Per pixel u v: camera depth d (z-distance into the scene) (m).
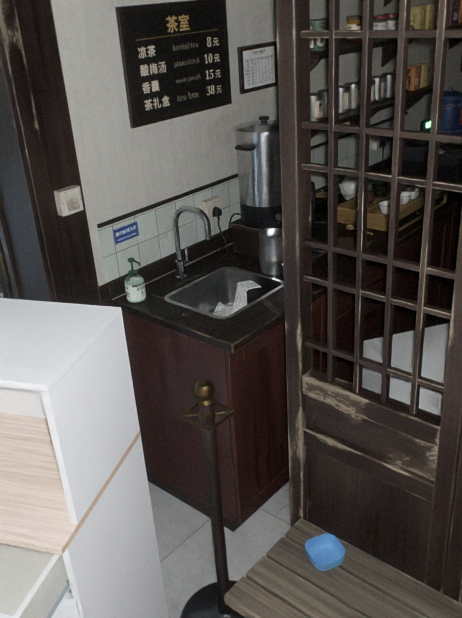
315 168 1.525
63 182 2.177
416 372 1.555
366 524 1.875
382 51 3.492
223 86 2.620
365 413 1.693
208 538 2.541
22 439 1.680
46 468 1.571
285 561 1.859
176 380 2.388
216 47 2.536
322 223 3.076
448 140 1.294
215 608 2.193
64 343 1.385
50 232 2.174
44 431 1.705
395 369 1.606
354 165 3.561
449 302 3.570
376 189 3.291
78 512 1.398
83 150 2.210
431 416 1.597
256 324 2.207
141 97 2.318
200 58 2.487
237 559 2.440
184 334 2.235
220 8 2.501
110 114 2.257
